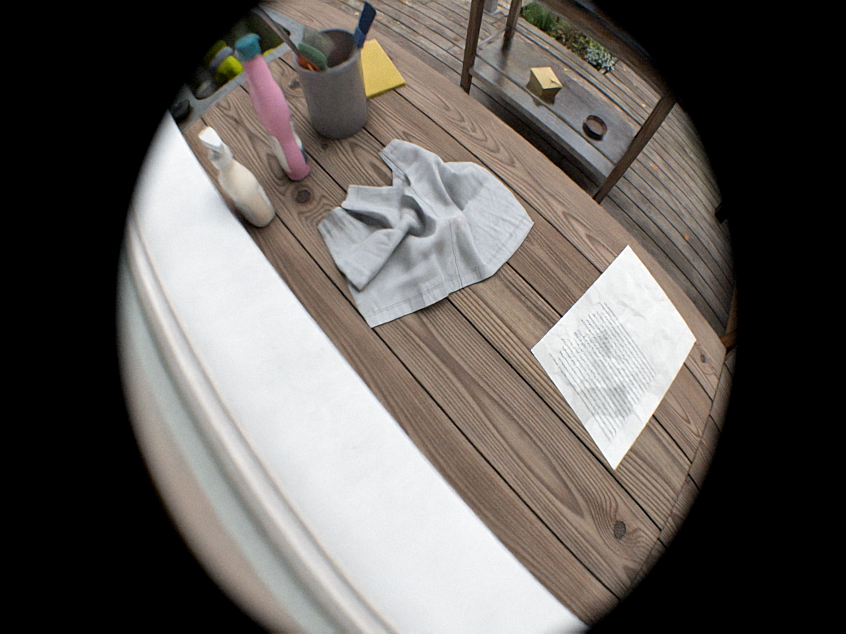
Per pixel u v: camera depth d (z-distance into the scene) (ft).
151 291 1.043
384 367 1.391
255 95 1.194
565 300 1.541
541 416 1.360
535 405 1.374
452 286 1.520
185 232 1.294
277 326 1.213
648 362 1.460
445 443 1.306
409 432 1.312
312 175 1.696
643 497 1.260
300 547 0.831
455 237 1.523
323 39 1.169
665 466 1.305
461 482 1.261
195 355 1.068
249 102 1.876
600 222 1.707
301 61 1.377
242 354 1.131
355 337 1.426
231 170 1.272
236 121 1.818
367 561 0.933
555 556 1.180
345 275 1.513
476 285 1.539
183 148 1.517
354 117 1.702
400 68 2.022
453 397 1.367
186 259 1.239
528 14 7.401
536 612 0.952
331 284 1.500
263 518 0.839
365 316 1.453
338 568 0.893
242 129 1.795
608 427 1.354
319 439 1.069
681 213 5.563
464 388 1.381
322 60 1.222
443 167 1.653
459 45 6.679
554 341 1.469
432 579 0.949
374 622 0.820
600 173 4.726
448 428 1.325
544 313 1.513
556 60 6.781
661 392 1.415
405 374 1.386
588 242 1.658
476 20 4.524
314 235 1.578
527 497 1.253
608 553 1.183
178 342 1.016
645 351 1.478
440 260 1.504
